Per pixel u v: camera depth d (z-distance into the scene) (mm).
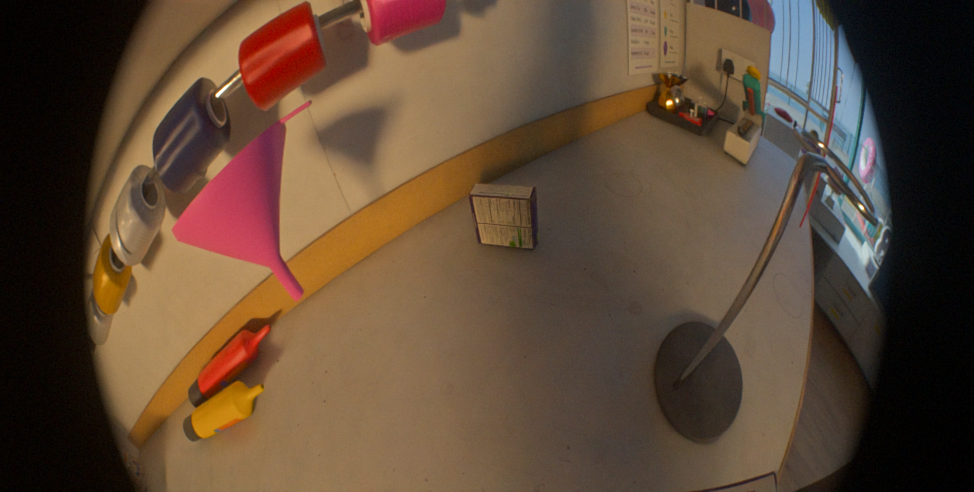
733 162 418
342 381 262
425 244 398
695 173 406
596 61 479
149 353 143
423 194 416
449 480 184
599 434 187
